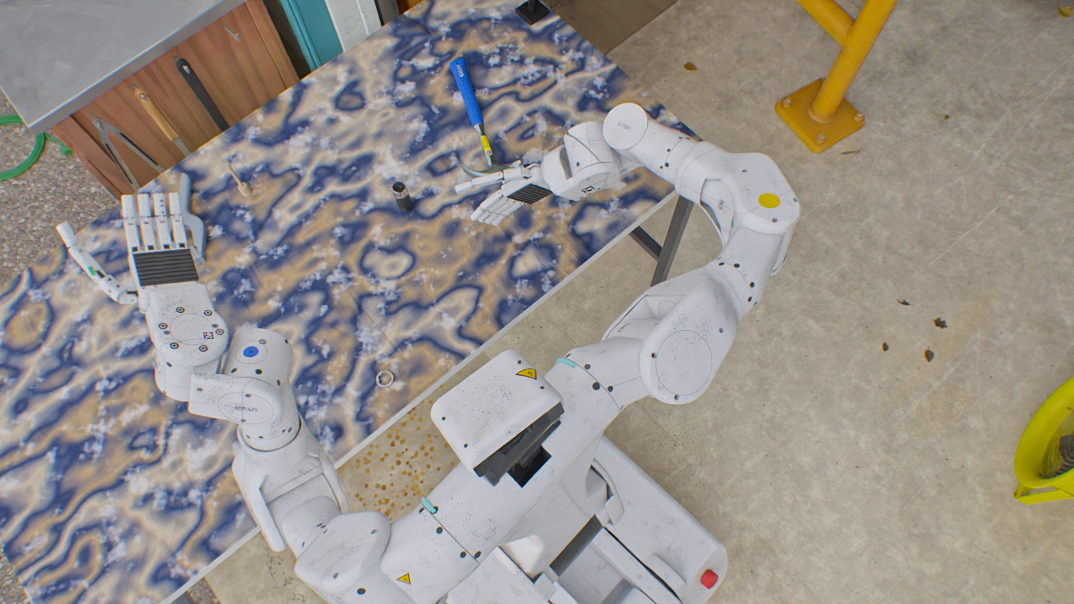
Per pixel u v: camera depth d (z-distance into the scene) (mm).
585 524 1234
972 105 2428
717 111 2453
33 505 1312
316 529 975
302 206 1534
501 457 787
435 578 821
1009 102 2427
